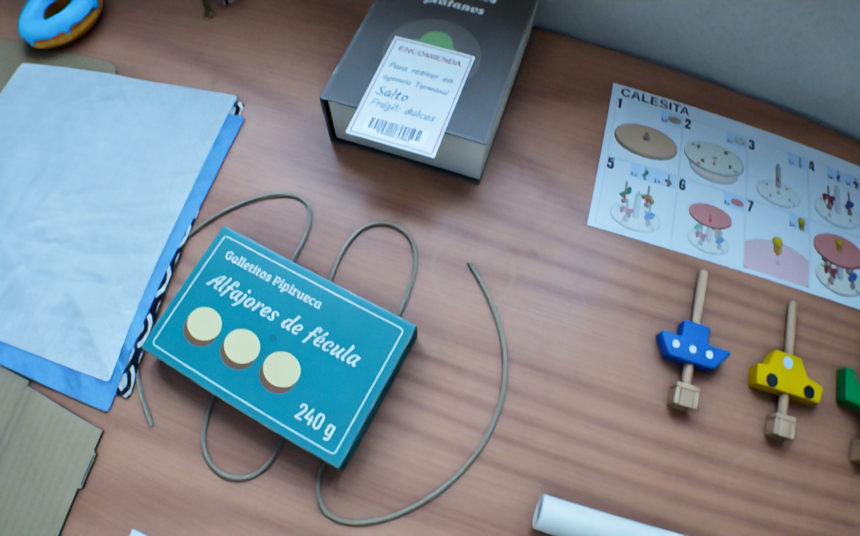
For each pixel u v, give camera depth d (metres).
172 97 0.495
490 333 0.414
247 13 0.542
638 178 0.468
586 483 0.372
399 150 0.463
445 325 0.416
